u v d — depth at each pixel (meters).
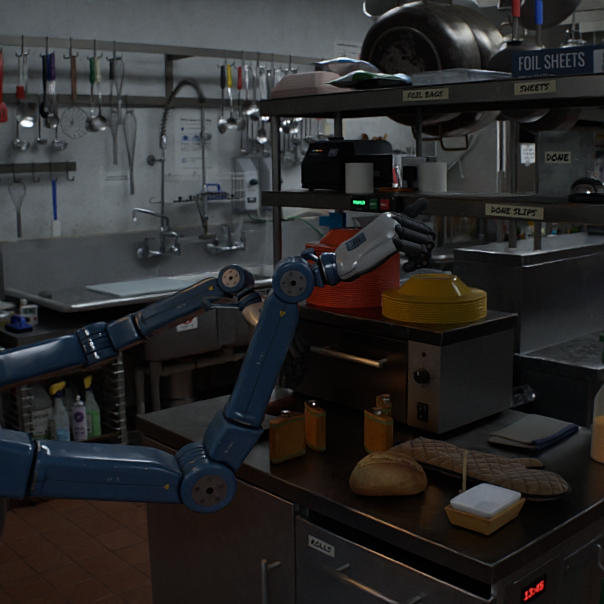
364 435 1.852
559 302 2.825
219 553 1.903
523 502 1.469
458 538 1.402
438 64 2.479
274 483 1.711
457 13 2.569
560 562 1.453
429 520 1.480
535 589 1.396
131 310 4.079
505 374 2.076
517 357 2.695
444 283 2.026
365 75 2.022
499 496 1.492
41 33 4.250
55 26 4.298
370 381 2.073
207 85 4.975
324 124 5.194
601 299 3.025
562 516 1.470
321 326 2.191
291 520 1.685
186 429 2.020
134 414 4.264
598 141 2.885
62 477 1.471
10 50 4.148
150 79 4.714
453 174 5.950
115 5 4.518
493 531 1.414
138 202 4.741
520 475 1.576
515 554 1.338
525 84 1.660
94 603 2.826
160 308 2.209
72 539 3.342
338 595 1.596
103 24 4.482
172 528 2.054
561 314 2.841
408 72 2.554
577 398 2.541
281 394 2.319
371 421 1.812
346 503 1.567
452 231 6.306
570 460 1.751
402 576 1.458
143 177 4.748
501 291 2.724
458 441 1.902
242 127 4.853
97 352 2.190
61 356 2.115
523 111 2.298
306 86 2.174
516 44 2.270
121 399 3.931
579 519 1.473
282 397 2.290
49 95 3.996
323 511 1.602
